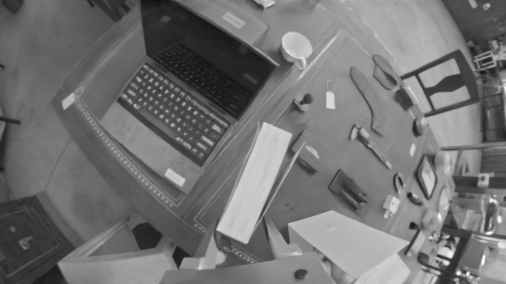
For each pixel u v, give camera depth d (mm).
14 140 701
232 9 411
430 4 2569
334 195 533
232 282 70
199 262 91
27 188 733
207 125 443
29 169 762
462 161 1207
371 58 625
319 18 578
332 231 392
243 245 457
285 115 513
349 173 552
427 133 696
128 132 393
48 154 851
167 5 246
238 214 152
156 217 408
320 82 551
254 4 520
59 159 886
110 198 993
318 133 534
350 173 553
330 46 576
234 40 259
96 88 386
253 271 77
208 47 294
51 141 869
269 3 507
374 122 588
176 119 425
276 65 265
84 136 370
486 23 2172
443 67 2211
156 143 410
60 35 892
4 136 636
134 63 420
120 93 392
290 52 525
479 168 2620
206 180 449
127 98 396
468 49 3255
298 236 420
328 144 540
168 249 444
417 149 662
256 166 169
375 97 600
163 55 372
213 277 74
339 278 416
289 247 100
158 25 295
